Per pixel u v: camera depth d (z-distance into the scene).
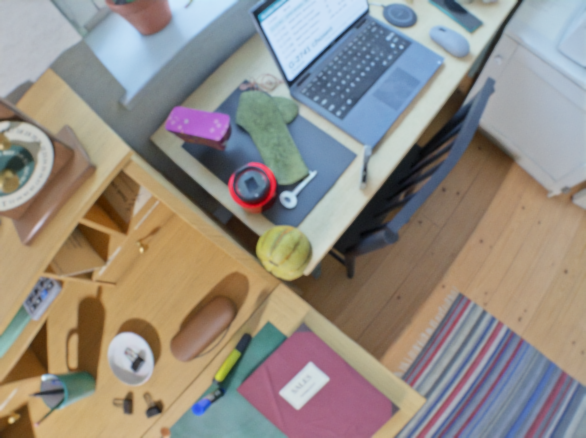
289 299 0.636
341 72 0.720
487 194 1.375
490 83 0.555
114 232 0.567
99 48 0.678
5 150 0.259
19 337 0.519
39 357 0.652
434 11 0.767
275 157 0.688
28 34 0.390
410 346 1.261
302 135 0.705
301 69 0.701
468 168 1.412
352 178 0.676
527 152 1.233
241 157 0.707
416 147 0.983
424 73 0.702
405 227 1.381
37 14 0.383
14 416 0.579
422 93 0.708
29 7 0.369
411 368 1.236
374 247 0.618
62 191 0.352
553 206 1.322
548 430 1.082
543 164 1.201
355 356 0.597
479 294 1.277
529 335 1.201
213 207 1.315
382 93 0.698
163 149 0.738
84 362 0.641
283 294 0.639
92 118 0.391
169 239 0.689
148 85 0.641
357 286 1.344
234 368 0.613
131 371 0.623
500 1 0.763
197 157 0.718
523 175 1.375
